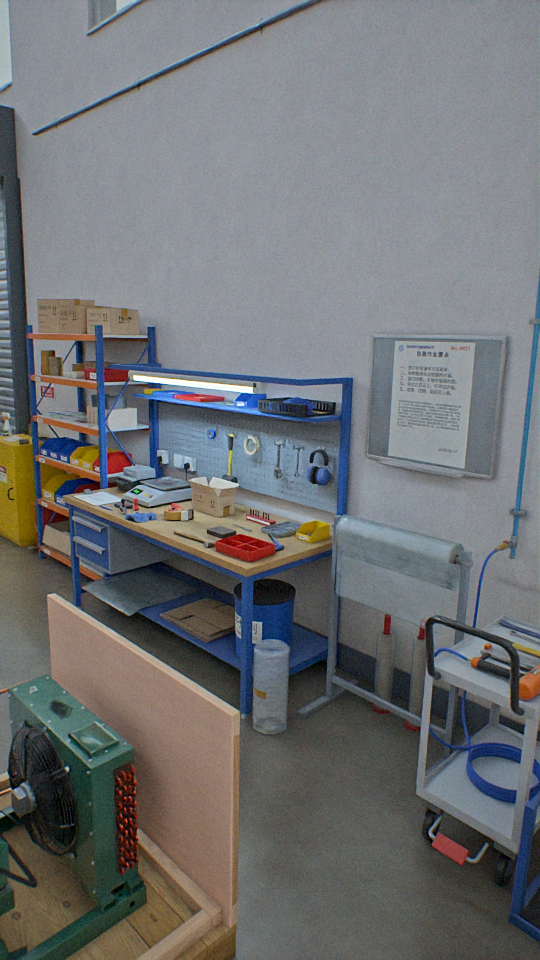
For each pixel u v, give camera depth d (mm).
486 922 2037
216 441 4073
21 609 4291
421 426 3007
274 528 3521
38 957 1686
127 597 4126
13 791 1910
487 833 2163
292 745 2920
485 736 2689
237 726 1734
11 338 5903
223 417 3992
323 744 2933
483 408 2771
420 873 2225
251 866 2239
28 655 3679
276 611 3240
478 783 2357
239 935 1975
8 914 1881
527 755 2019
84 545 4027
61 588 4664
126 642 2105
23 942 1794
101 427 4280
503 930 2010
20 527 5513
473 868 2250
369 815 2496
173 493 3988
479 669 2253
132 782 1845
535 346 2553
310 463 3512
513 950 1942
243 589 2983
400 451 3110
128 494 4038
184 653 3750
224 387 3369
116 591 4218
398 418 3093
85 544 4015
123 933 1832
